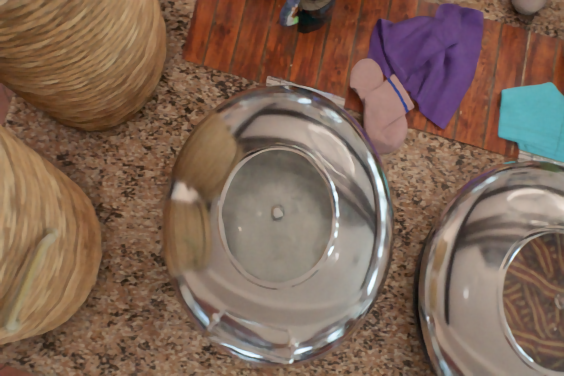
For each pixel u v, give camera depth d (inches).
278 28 45.54
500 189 36.91
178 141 44.20
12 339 35.15
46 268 32.35
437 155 44.01
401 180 43.70
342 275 35.40
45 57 30.59
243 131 36.84
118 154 44.04
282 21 42.39
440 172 43.80
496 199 36.62
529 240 35.29
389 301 42.26
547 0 44.05
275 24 45.59
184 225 36.28
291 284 34.85
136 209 43.37
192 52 45.22
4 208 25.42
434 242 37.36
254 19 45.66
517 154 39.01
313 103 37.99
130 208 43.38
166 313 42.14
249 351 33.43
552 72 44.94
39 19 27.60
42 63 31.15
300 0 41.64
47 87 34.19
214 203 35.81
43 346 41.77
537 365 34.06
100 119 41.80
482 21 45.18
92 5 29.95
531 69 44.98
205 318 35.96
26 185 29.73
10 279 28.32
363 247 35.90
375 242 36.31
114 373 41.47
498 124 44.27
